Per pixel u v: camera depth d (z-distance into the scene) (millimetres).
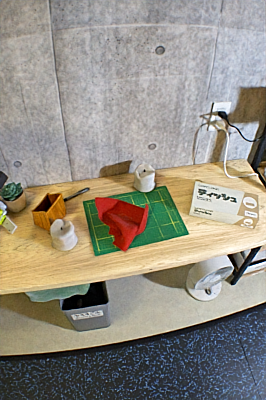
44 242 869
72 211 955
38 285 770
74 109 841
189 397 1103
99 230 902
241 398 1080
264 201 1002
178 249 864
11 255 831
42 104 801
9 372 1146
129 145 991
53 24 636
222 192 959
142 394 1118
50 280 782
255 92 927
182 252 857
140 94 853
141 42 728
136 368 1209
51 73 738
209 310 1415
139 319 1384
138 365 1219
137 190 1026
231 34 748
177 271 1576
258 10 694
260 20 720
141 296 1472
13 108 785
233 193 957
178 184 1050
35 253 840
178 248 867
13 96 757
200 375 1177
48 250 850
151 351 1269
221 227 922
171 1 649
